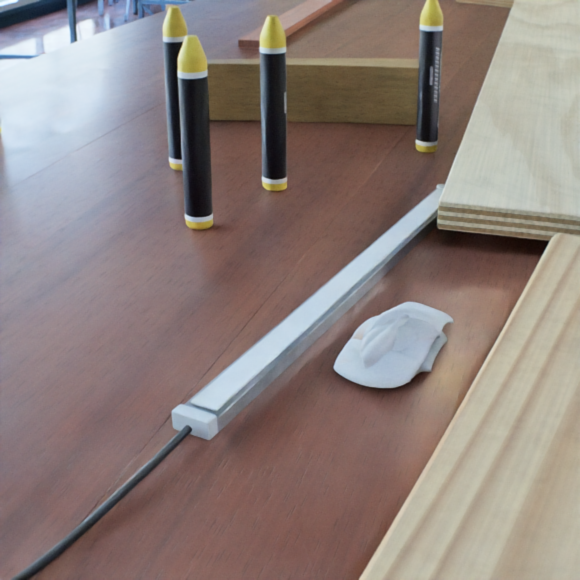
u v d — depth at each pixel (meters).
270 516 0.327
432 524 0.265
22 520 0.323
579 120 0.690
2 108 0.850
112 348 0.437
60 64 1.022
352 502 0.334
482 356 0.429
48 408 0.390
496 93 0.761
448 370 0.418
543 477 0.284
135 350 0.436
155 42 1.124
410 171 0.668
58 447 0.364
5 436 0.371
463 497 0.276
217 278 0.507
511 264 0.522
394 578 0.245
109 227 0.575
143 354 0.432
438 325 0.438
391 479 0.346
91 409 0.390
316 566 0.303
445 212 0.531
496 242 0.550
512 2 1.389
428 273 0.511
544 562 0.249
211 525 0.323
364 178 0.654
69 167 0.683
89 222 0.583
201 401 0.379
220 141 0.737
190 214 0.563
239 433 0.374
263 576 0.299
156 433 0.375
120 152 0.714
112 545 0.312
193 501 0.335
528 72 0.838
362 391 0.403
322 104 0.777
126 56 1.050
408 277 0.507
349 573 0.300
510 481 0.283
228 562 0.305
